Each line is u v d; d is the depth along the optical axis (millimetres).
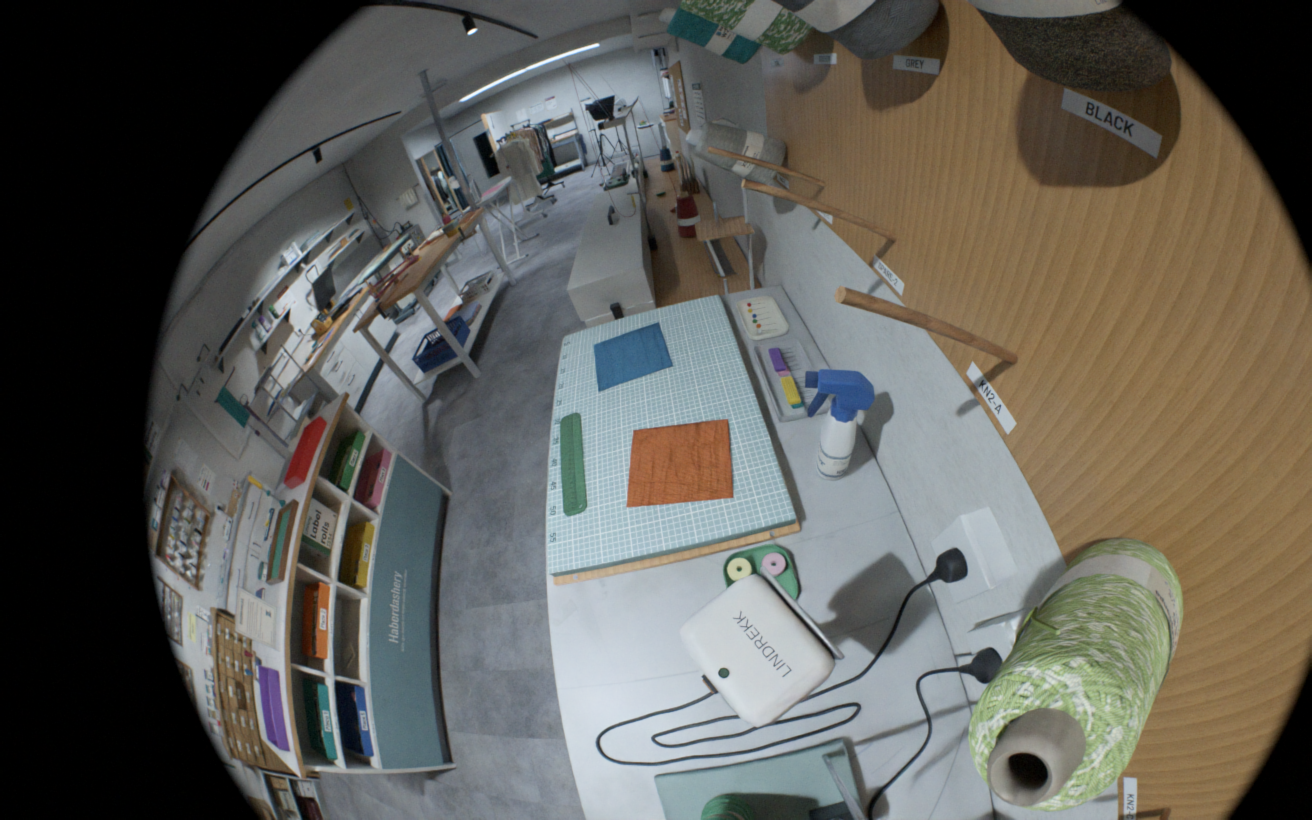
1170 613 71
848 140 314
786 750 401
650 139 4905
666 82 3869
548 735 1070
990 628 297
